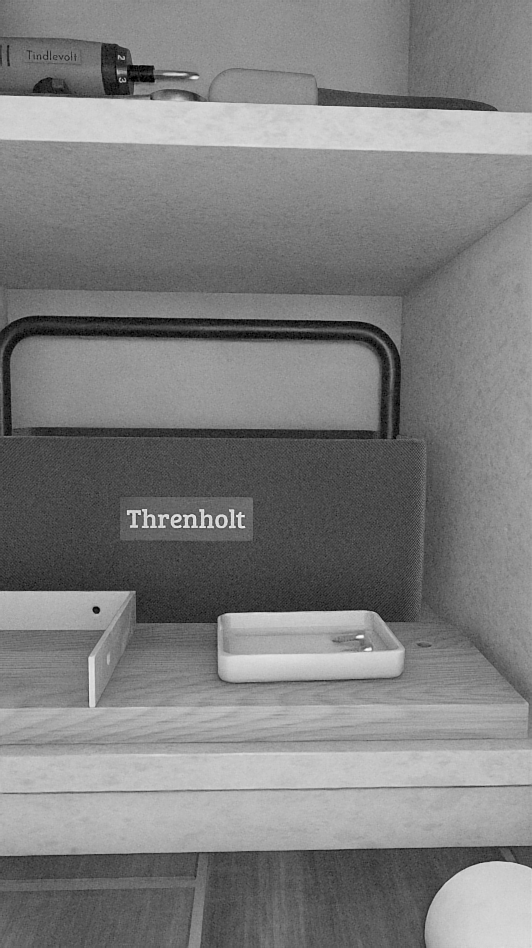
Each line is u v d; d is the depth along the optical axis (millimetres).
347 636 379
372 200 342
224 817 316
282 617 397
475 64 428
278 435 626
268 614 396
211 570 438
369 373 638
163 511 433
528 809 323
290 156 283
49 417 628
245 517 436
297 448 433
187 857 314
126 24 598
